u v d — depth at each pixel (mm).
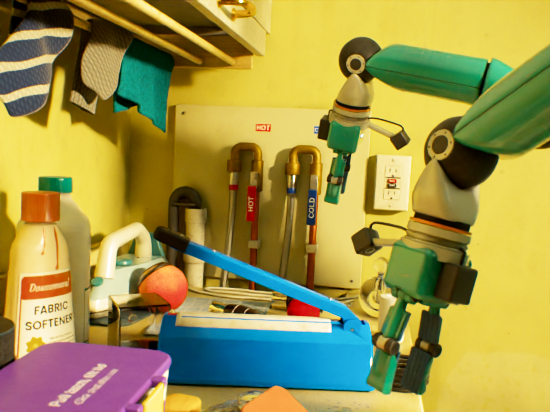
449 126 616
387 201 1368
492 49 1337
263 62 1423
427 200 616
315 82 1408
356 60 1000
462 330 1402
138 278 1209
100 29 976
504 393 1398
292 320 860
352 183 1399
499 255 1373
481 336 1396
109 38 992
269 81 1425
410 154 1386
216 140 1443
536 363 1381
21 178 1046
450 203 610
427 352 661
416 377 659
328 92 1405
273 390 592
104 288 1127
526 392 1390
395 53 983
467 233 618
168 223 1445
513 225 1363
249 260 1456
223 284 1428
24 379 495
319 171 1378
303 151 1381
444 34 1351
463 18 1342
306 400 807
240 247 1457
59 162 1167
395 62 981
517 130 567
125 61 1087
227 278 1434
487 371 1400
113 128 1393
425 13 1354
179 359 834
